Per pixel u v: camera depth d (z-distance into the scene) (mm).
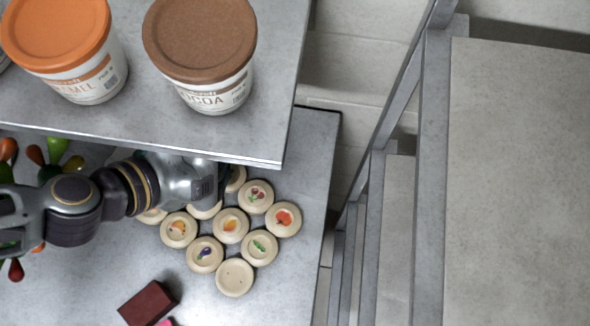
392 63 811
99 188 671
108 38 485
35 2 482
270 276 888
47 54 465
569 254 481
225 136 557
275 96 572
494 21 673
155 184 716
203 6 482
